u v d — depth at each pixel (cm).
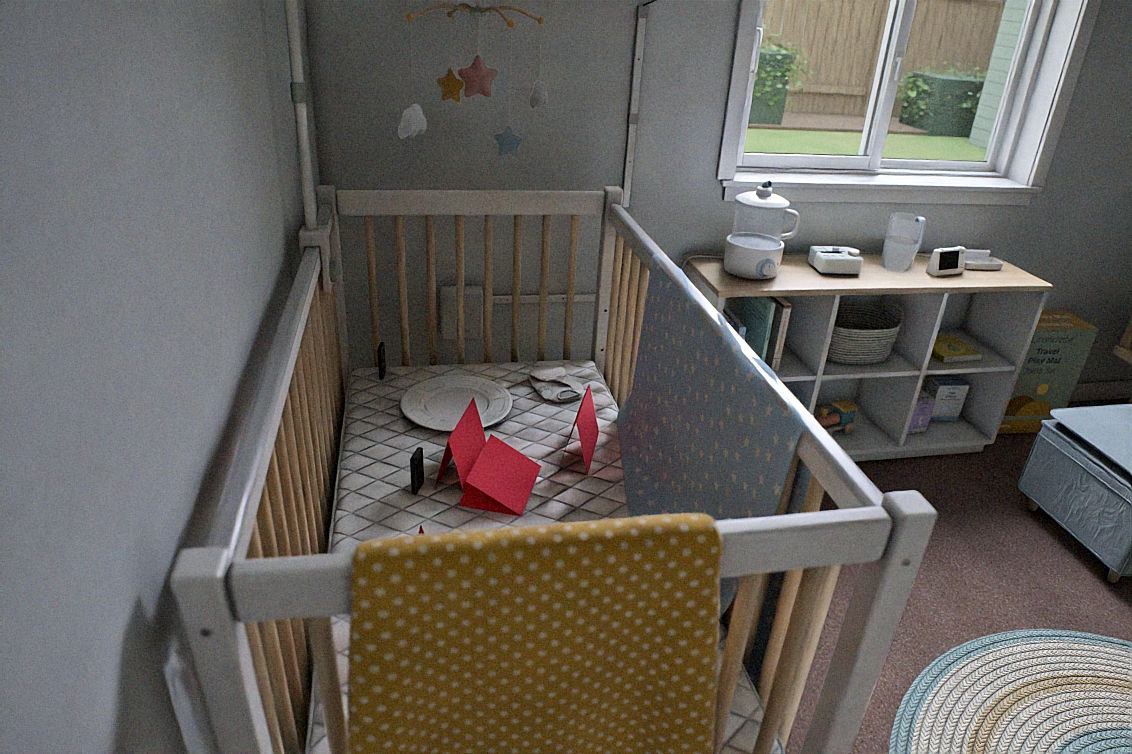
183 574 65.4
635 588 75.6
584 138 222.5
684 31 213.6
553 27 206.5
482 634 74.5
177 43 82.5
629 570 74.0
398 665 73.1
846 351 244.1
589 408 170.8
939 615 198.1
